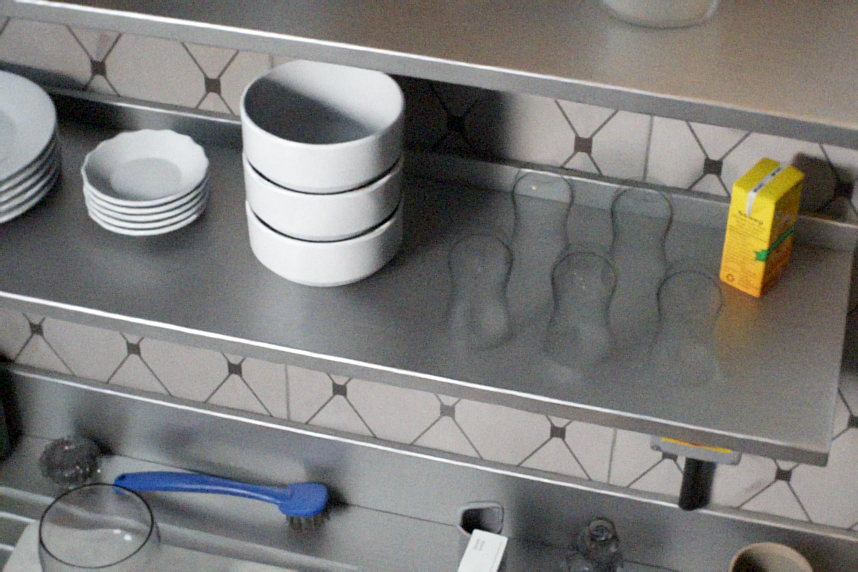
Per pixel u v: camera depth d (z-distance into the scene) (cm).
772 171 141.3
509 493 180.7
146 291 144.6
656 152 150.4
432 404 177.5
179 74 158.7
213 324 141.5
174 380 185.5
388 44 118.8
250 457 187.8
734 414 134.1
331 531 185.4
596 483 177.7
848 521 172.7
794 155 146.7
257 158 137.2
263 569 179.9
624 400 135.2
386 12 122.1
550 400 135.3
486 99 151.6
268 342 139.9
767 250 141.6
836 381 137.2
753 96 114.6
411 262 148.0
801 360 139.1
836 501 171.4
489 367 138.0
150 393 187.0
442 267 147.5
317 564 182.6
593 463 176.9
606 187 152.5
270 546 183.6
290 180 136.3
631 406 134.7
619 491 176.9
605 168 152.9
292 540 184.3
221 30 120.7
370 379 139.0
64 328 184.9
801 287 146.2
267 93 142.8
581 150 152.4
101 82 161.7
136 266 147.1
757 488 173.1
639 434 172.6
